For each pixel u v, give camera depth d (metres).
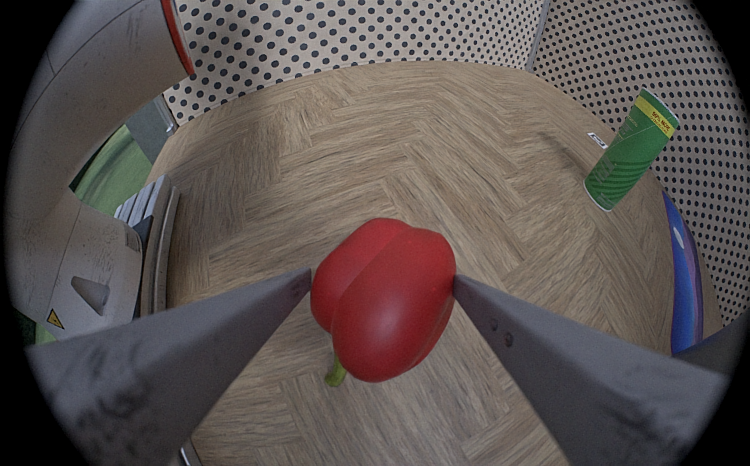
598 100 0.431
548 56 0.523
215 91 0.340
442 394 0.110
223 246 0.168
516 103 0.370
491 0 0.369
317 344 0.129
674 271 0.135
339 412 0.103
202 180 0.220
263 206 0.194
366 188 0.207
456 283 0.094
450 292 0.095
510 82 0.471
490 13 0.411
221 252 0.164
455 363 0.122
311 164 0.228
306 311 0.142
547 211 0.198
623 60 0.251
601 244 0.173
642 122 0.103
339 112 0.299
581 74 0.440
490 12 0.408
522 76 0.556
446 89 0.370
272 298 0.059
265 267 0.159
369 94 0.339
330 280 0.089
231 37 0.265
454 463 0.079
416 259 0.090
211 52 0.265
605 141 0.347
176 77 0.060
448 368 0.120
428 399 0.109
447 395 0.110
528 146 0.269
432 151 0.244
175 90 0.273
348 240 0.106
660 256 0.156
